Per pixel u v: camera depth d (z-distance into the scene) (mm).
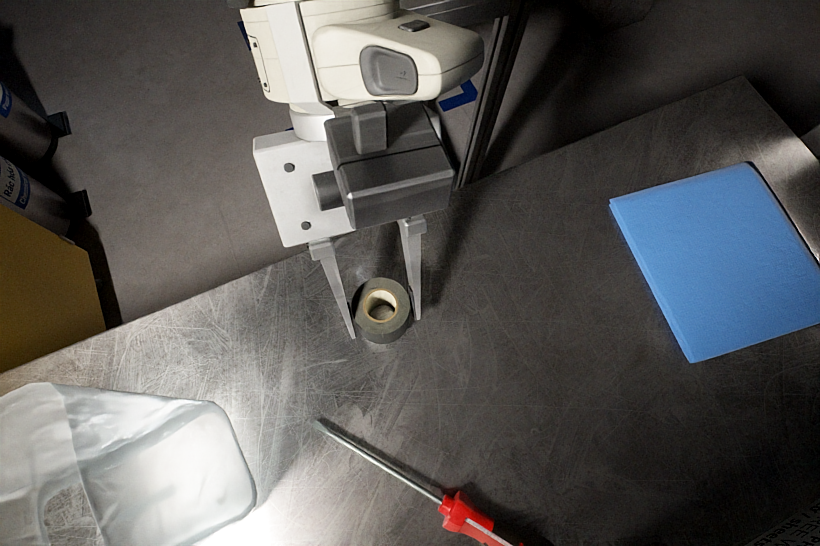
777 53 1732
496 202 458
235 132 1541
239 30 1698
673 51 1721
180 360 396
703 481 373
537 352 407
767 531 362
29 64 1617
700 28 1766
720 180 465
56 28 1677
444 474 370
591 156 480
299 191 279
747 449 383
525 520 360
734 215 451
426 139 168
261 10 213
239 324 408
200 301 414
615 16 1668
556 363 404
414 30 218
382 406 387
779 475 377
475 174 1149
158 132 1533
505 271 433
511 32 727
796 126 1615
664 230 443
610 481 371
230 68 1635
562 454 378
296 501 360
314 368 396
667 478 373
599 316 420
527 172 471
